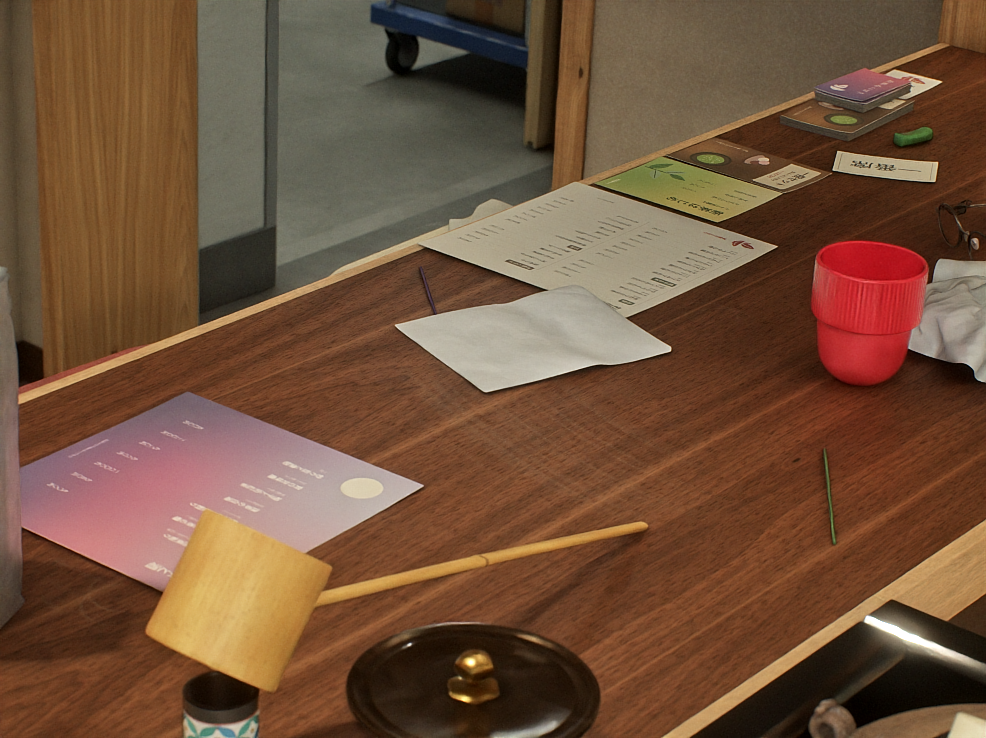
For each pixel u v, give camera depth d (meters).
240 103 4.117
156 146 3.850
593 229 2.007
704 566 1.492
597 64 2.966
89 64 3.686
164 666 1.357
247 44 4.087
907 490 1.600
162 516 1.516
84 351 3.863
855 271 1.771
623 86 2.949
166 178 3.889
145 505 1.528
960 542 1.536
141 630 1.391
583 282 1.900
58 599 1.418
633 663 1.384
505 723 1.217
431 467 1.597
